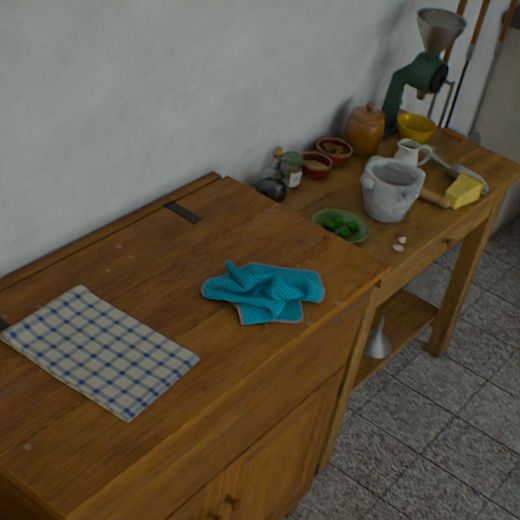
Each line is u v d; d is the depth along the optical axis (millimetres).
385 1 2855
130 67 2042
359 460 3028
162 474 1854
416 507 2911
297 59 2596
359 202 2738
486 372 3477
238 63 2370
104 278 2078
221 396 1844
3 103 1792
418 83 2935
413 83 2949
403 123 3099
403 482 2983
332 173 2847
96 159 2099
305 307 2109
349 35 2774
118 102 2066
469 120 3998
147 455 1700
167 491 1921
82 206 2138
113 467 1662
